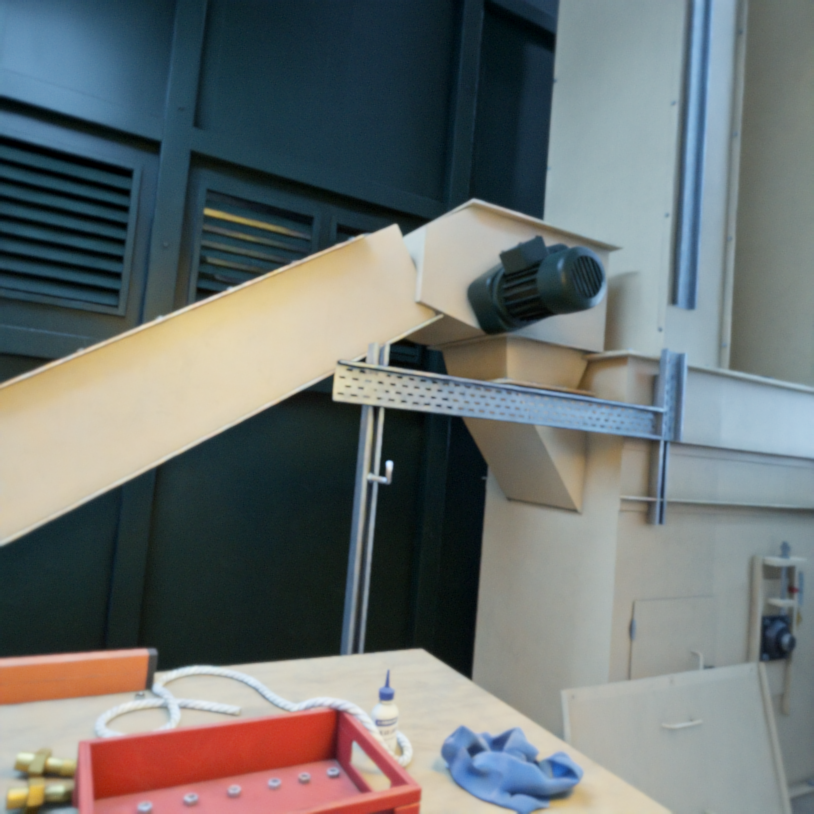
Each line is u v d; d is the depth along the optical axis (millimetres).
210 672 1021
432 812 687
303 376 1708
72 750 753
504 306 1800
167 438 1538
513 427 2156
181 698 925
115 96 2271
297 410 2582
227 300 1613
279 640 2531
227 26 2468
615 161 2437
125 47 2290
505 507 2517
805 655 2488
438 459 2822
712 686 2111
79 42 2218
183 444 1556
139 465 1507
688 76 2256
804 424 2508
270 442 2526
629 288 2307
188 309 1532
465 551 2967
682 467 2155
